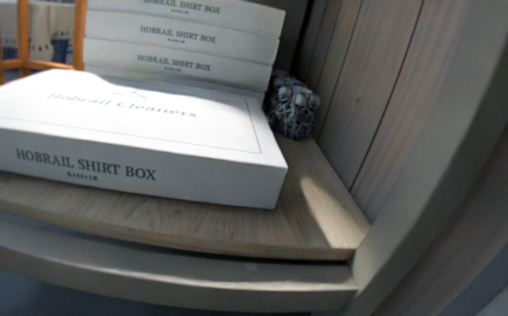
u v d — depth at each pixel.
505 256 0.131
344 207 0.289
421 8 0.251
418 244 0.177
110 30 0.399
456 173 0.145
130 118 0.244
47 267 0.159
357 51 0.401
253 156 0.231
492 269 0.138
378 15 0.342
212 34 0.429
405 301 0.217
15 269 0.159
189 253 0.412
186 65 0.452
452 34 0.205
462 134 0.133
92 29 0.393
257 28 0.429
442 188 0.150
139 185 0.216
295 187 0.306
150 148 0.201
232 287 0.185
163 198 0.231
